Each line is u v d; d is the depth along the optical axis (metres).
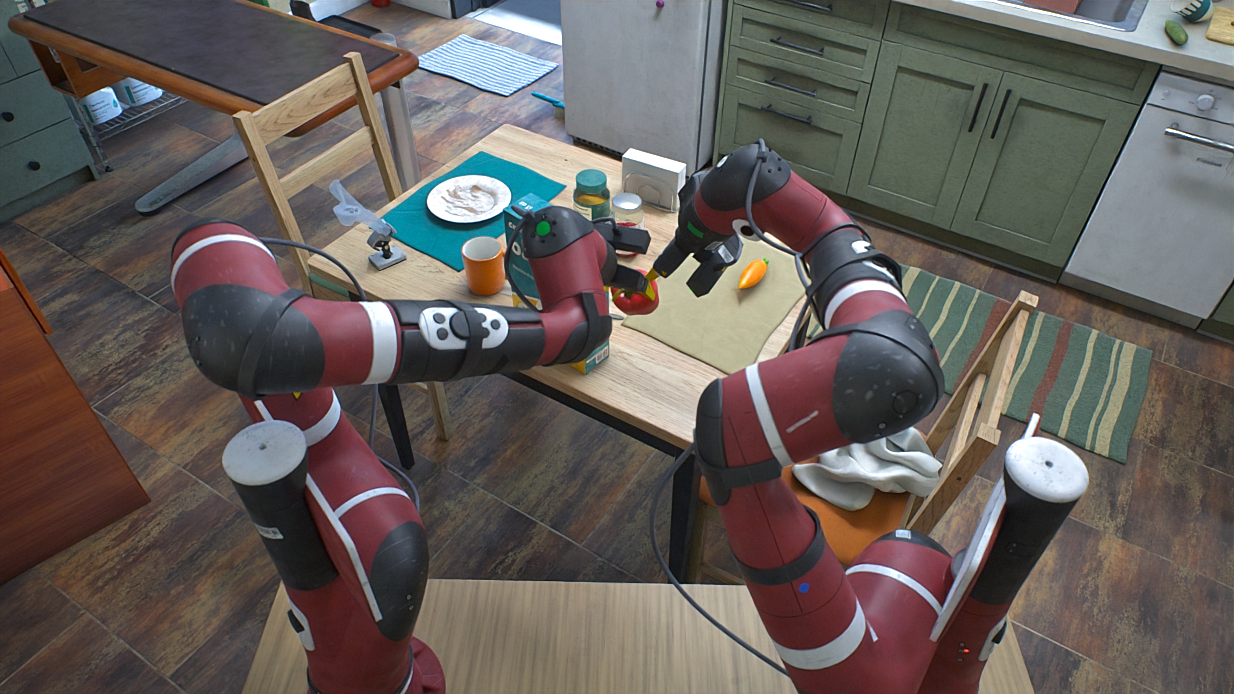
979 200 2.910
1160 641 2.025
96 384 2.556
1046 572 2.155
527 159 2.145
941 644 1.085
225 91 2.402
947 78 2.724
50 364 1.867
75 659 1.935
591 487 2.317
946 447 2.448
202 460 2.356
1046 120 2.643
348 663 1.087
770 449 0.778
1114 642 2.020
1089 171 2.655
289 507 0.886
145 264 2.976
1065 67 2.524
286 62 2.527
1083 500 2.321
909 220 3.177
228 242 0.863
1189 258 2.635
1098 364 2.703
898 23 2.713
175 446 2.390
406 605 1.070
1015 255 3.029
